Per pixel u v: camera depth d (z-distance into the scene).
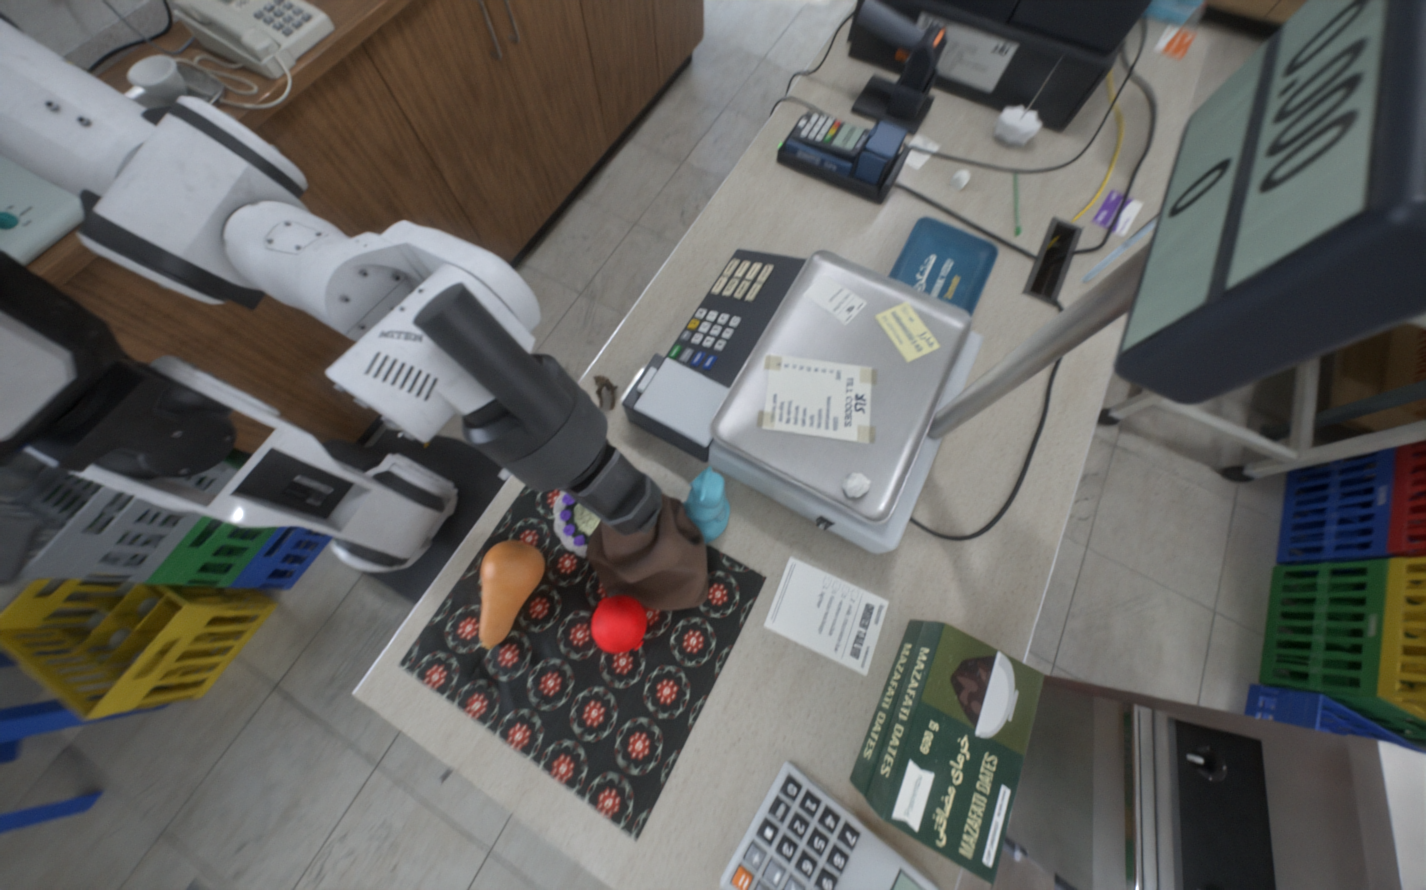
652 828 0.470
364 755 1.265
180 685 1.299
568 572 0.552
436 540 1.285
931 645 0.455
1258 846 0.651
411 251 0.298
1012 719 0.424
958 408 0.468
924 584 0.550
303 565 1.404
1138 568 1.433
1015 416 0.622
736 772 0.486
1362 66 0.176
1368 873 0.520
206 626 1.218
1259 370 0.195
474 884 1.170
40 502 1.079
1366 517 1.400
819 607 0.540
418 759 1.260
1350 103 0.172
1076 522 1.480
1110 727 0.876
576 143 1.705
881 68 0.851
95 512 0.895
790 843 0.451
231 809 1.221
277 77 0.893
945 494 0.586
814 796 0.466
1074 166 0.772
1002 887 1.172
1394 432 1.153
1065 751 0.951
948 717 0.424
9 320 0.402
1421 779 0.527
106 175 0.323
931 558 0.560
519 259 1.797
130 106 0.336
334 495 0.785
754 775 0.485
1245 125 0.228
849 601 0.542
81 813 1.217
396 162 1.166
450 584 0.548
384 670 0.517
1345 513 1.334
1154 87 0.836
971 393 0.444
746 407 0.529
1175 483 1.524
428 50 1.109
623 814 0.473
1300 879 0.593
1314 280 0.160
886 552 0.562
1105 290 0.297
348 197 1.106
